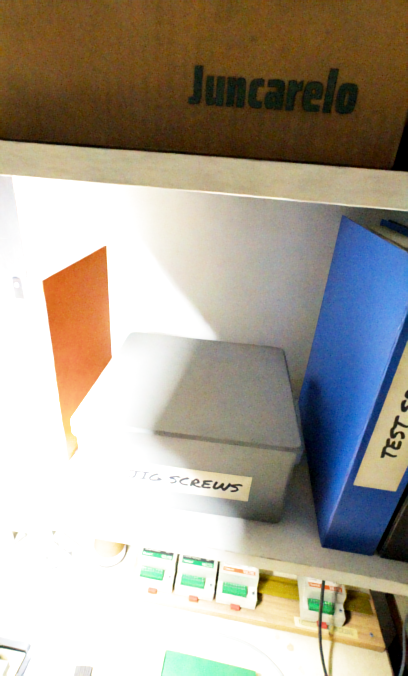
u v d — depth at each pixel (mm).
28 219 511
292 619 626
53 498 371
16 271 520
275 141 195
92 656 576
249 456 320
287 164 186
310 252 474
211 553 338
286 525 362
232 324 537
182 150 203
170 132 200
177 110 195
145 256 510
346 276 378
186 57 184
